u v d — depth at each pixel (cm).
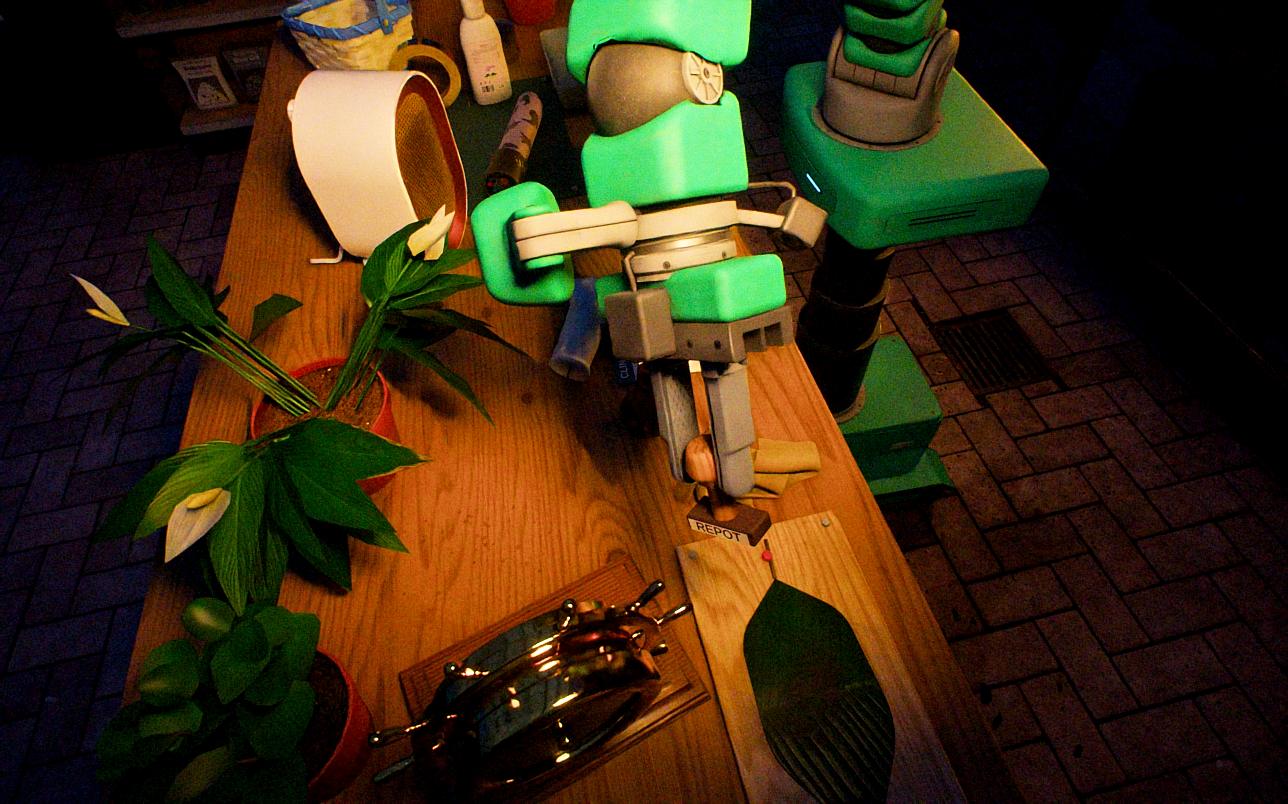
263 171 101.1
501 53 104.1
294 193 97.3
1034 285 205.6
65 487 177.6
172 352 55.9
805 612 56.0
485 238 34.5
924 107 91.7
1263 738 129.4
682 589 58.7
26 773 135.9
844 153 95.2
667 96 32.6
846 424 149.2
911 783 48.4
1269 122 200.4
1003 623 144.9
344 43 103.0
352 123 68.4
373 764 51.5
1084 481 164.5
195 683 39.8
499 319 79.9
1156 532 155.9
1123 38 241.3
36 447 186.0
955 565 153.2
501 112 107.6
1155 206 192.0
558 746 38.1
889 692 52.1
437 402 72.7
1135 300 200.1
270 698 39.6
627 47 32.6
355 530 52.0
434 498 65.5
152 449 183.7
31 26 232.1
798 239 39.8
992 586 149.8
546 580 59.8
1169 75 191.9
